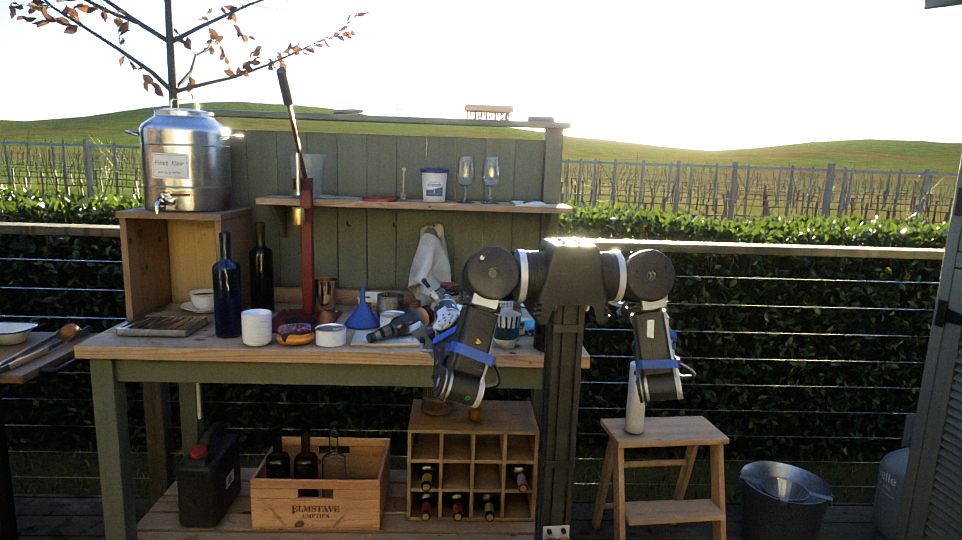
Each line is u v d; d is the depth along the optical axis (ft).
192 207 6.070
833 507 8.403
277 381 5.651
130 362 5.566
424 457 6.460
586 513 8.060
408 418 10.000
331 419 9.772
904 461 7.244
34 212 8.870
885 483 7.356
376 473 7.251
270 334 5.574
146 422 7.670
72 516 7.619
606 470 7.309
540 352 5.630
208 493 6.209
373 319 6.254
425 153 6.999
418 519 6.543
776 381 10.114
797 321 9.554
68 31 10.955
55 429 9.816
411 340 5.746
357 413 9.952
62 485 8.384
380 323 6.165
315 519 6.302
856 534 7.794
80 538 7.198
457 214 7.143
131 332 5.664
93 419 9.600
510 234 7.210
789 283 9.806
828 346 9.521
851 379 10.156
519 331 6.088
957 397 5.768
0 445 6.426
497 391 9.969
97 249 9.042
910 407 9.921
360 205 6.498
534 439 6.479
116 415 5.613
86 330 6.195
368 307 6.293
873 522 7.580
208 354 5.430
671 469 9.408
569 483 4.106
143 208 6.297
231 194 6.500
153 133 5.903
